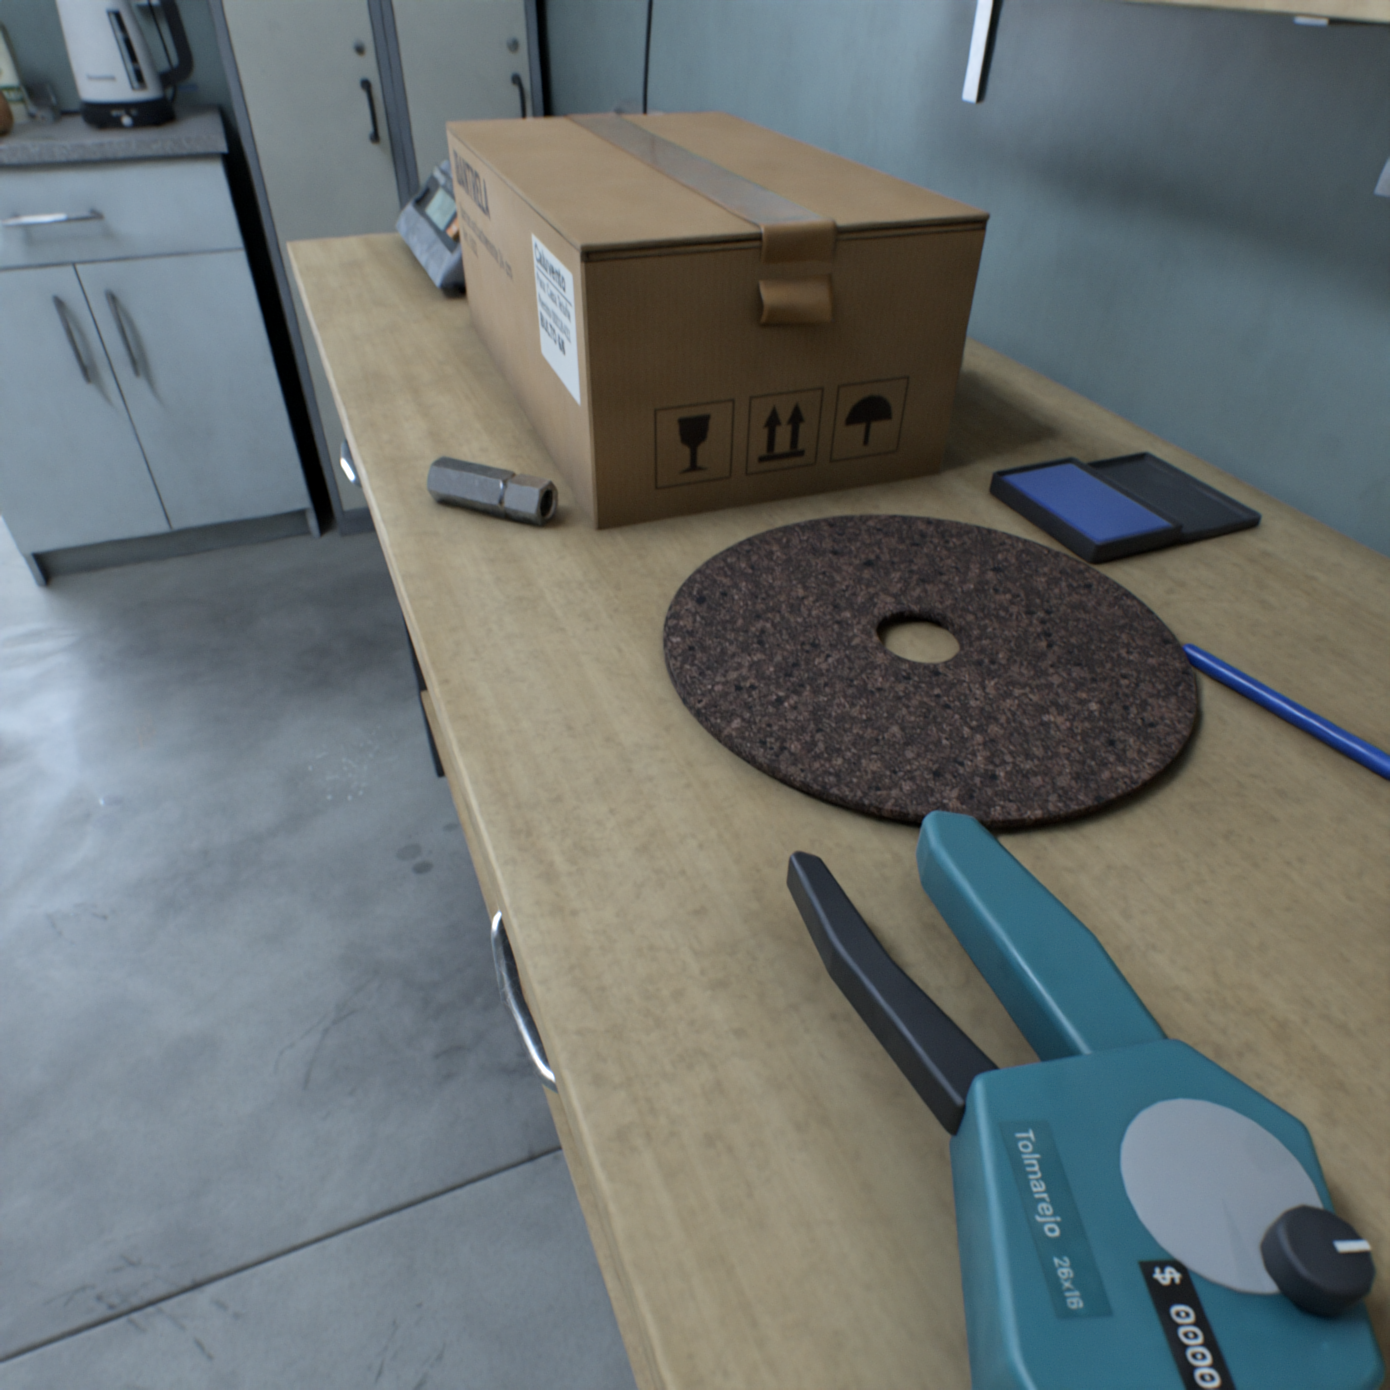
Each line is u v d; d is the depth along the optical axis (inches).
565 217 22.24
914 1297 10.88
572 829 16.48
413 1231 43.98
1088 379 32.67
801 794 17.22
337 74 71.67
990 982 13.53
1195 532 24.38
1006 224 34.53
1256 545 24.53
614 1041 13.35
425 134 76.15
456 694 19.34
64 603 84.13
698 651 19.93
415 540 24.16
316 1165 46.27
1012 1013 13.13
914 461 26.93
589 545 24.07
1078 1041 11.91
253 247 91.70
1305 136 24.11
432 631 21.05
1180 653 20.10
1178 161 27.57
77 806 64.84
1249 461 27.74
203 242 74.92
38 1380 39.21
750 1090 12.81
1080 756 17.53
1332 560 23.99
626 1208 11.60
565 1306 41.66
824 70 42.66
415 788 66.63
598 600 22.11
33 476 80.10
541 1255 43.26
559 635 21.00
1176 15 26.56
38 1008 52.73
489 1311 41.47
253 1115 48.17
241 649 79.12
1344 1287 8.80
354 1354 40.13
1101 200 30.41
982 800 16.61
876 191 24.96
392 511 25.34
